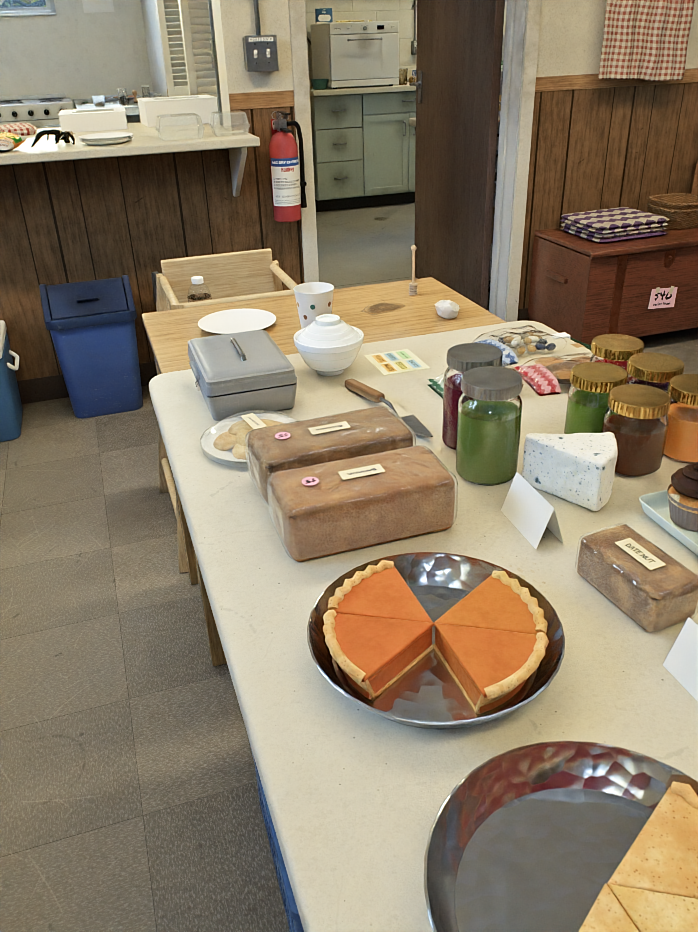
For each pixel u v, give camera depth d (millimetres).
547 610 721
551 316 3436
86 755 1548
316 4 6114
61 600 1985
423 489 849
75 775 1506
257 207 3041
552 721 639
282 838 556
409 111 6129
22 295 2910
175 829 1396
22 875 1328
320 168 6106
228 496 972
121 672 1750
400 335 1533
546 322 3484
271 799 585
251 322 1621
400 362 1349
